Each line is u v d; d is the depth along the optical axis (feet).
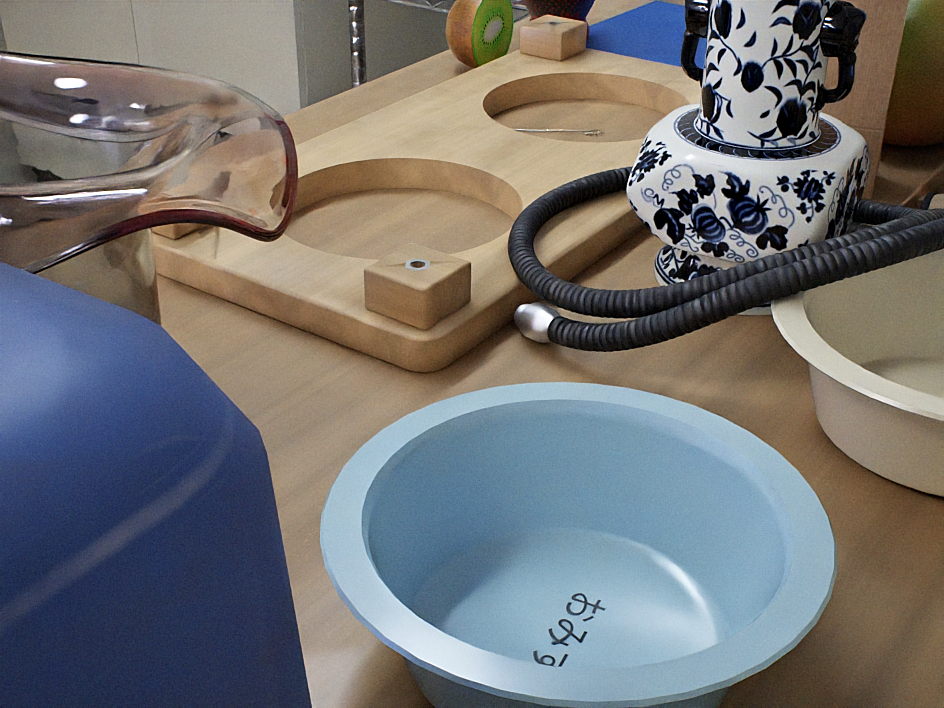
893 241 1.576
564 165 2.264
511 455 1.393
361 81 6.930
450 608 1.320
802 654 1.278
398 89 2.808
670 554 1.380
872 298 1.730
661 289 1.651
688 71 1.888
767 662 1.039
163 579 0.297
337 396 1.697
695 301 1.603
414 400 1.689
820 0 1.713
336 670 1.255
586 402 1.383
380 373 1.749
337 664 1.262
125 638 0.291
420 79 2.870
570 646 1.272
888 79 2.180
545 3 2.981
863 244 1.573
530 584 1.353
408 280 1.723
